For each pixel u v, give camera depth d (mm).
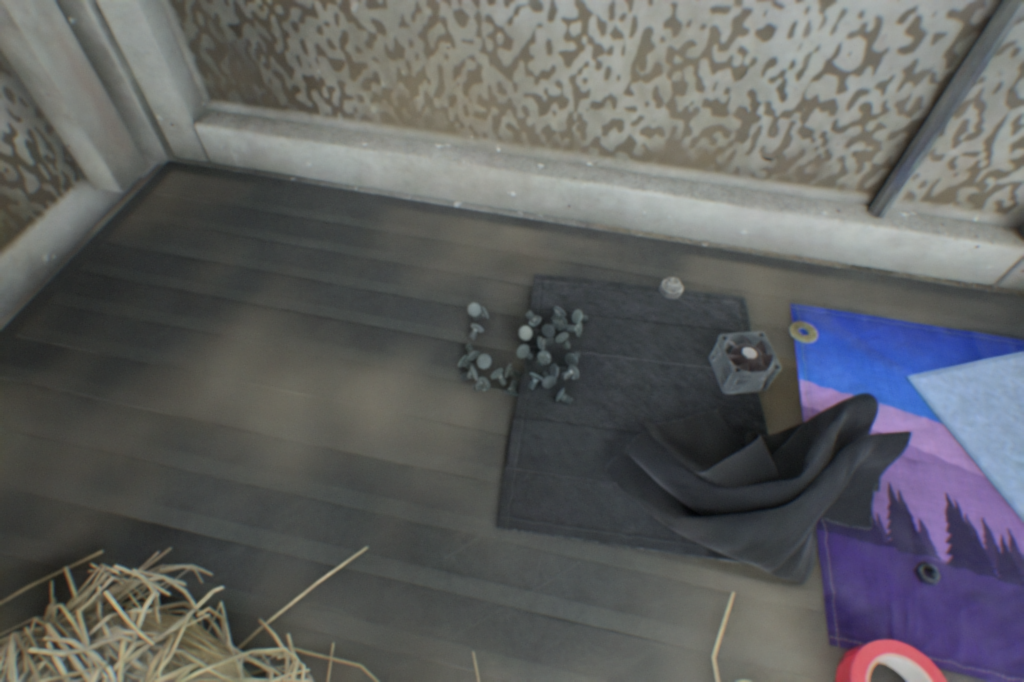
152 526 389
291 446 429
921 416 456
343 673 339
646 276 549
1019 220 534
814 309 524
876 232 541
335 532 390
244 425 438
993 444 440
